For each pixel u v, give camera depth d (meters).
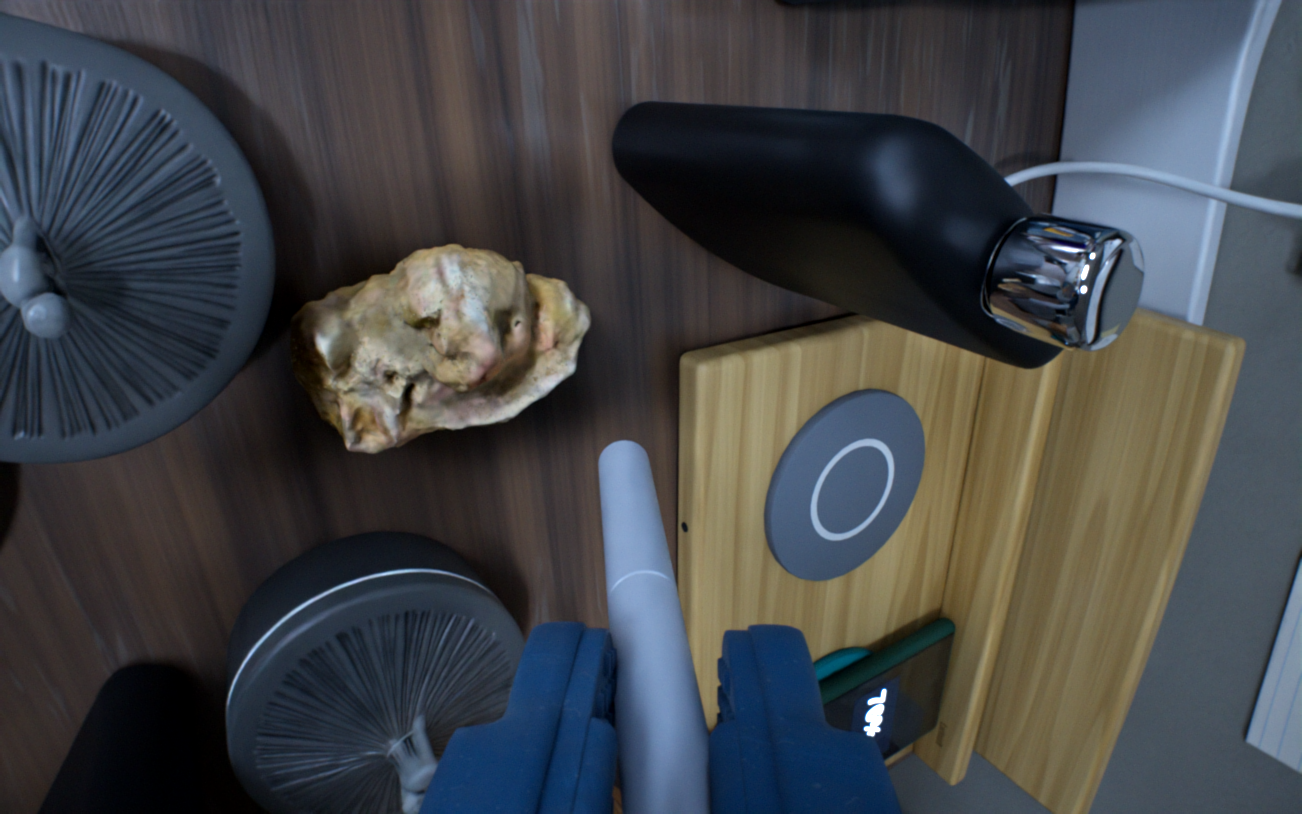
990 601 0.356
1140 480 0.311
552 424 0.248
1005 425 0.330
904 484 0.324
